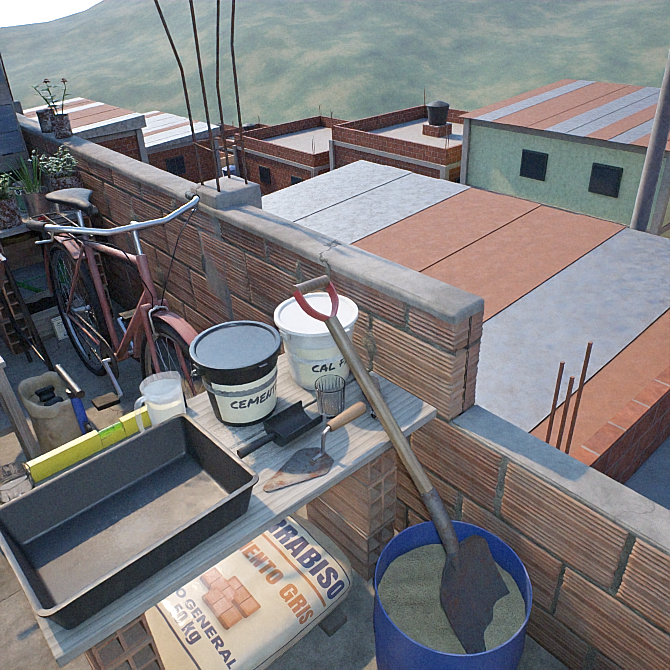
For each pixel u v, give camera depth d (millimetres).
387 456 1703
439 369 1532
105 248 2199
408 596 1502
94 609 1050
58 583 1118
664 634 1287
